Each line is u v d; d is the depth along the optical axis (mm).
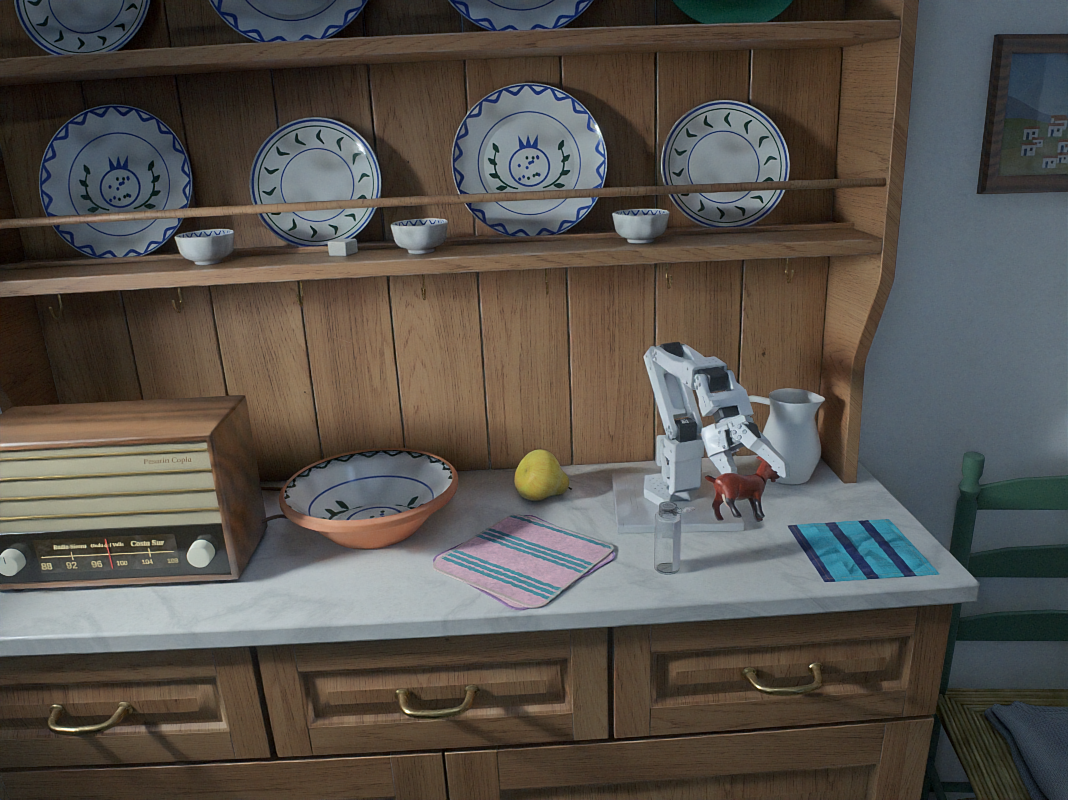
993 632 1525
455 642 1070
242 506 1155
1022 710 1478
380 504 1322
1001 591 1611
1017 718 1455
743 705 1125
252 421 1409
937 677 1125
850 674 1119
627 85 1256
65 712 1081
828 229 1250
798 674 1113
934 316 1414
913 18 1061
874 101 1158
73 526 1094
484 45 1052
